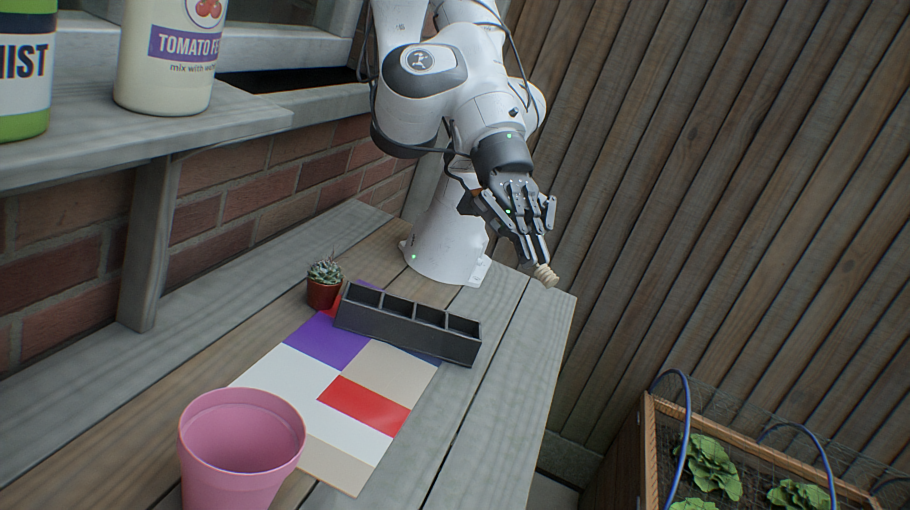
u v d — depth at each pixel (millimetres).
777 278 1725
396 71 775
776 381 1812
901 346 1685
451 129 824
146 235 710
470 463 756
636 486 1504
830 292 1693
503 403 892
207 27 504
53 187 610
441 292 1137
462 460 756
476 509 693
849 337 1718
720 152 1661
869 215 1606
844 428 1795
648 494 1414
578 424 2038
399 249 1243
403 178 1807
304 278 1018
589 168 1776
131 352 728
